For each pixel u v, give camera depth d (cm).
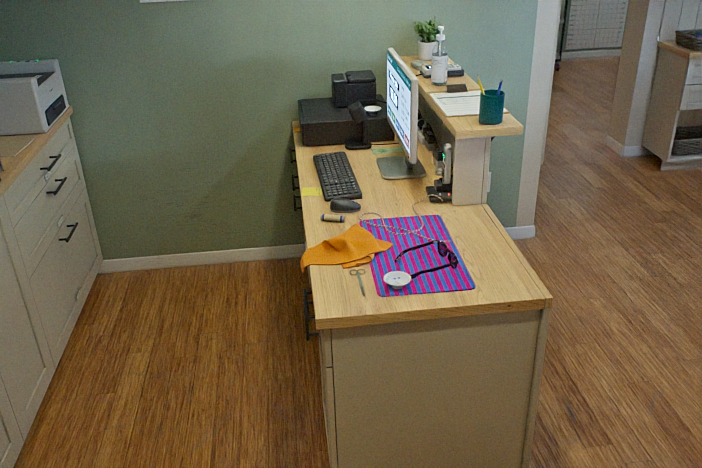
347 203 226.3
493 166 343.7
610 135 483.2
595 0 699.5
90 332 298.4
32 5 283.2
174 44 297.3
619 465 222.4
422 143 282.9
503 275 188.0
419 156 271.7
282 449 233.0
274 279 334.3
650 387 255.9
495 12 307.3
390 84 261.2
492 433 200.9
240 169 328.4
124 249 341.1
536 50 317.9
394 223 217.8
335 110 294.0
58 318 272.5
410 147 230.7
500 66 319.5
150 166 322.3
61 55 293.9
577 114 554.0
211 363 276.4
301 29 300.7
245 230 344.1
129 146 316.5
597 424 239.4
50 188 273.0
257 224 343.3
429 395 190.9
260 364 274.9
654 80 442.2
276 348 284.2
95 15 287.9
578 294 314.4
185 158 322.4
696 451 226.8
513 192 352.1
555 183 429.8
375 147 282.4
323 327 173.2
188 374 270.6
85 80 300.1
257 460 228.8
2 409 213.9
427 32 291.9
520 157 343.1
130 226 335.6
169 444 236.6
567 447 230.1
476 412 196.1
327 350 179.4
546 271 333.7
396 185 246.2
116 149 316.4
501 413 197.5
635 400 249.8
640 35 433.0
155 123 312.8
